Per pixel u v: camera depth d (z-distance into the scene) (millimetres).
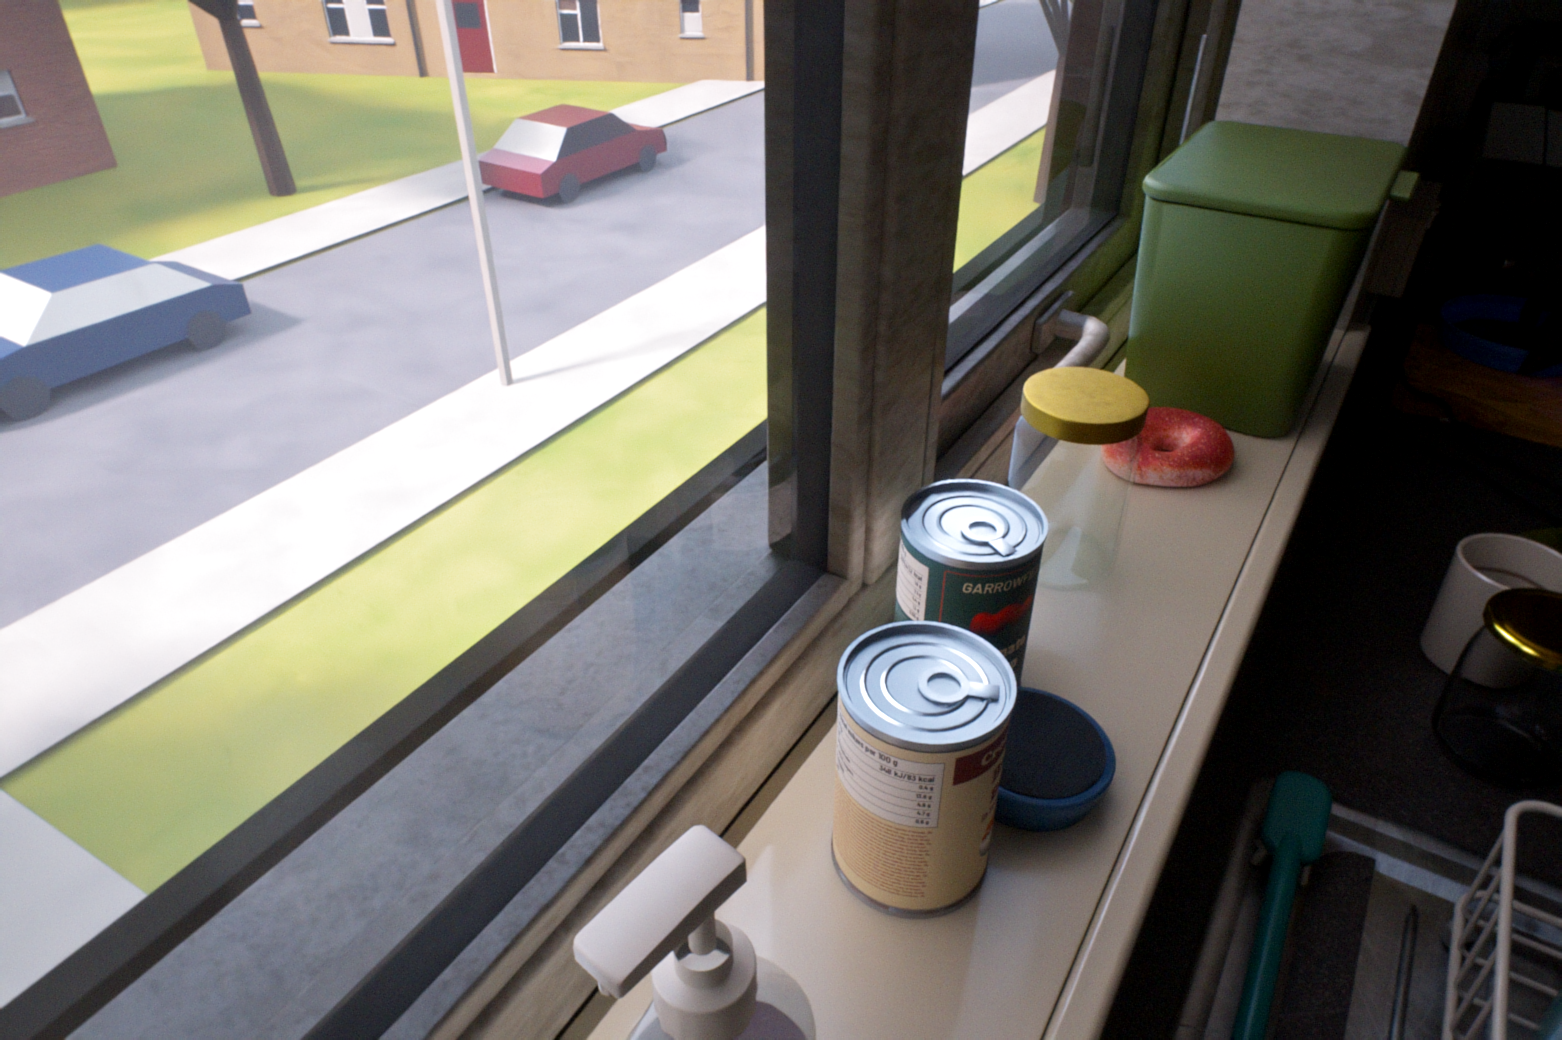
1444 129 2212
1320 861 710
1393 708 828
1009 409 730
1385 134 906
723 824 511
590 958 280
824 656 559
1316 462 804
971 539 532
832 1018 438
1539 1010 632
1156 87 882
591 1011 441
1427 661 873
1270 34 914
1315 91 917
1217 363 814
